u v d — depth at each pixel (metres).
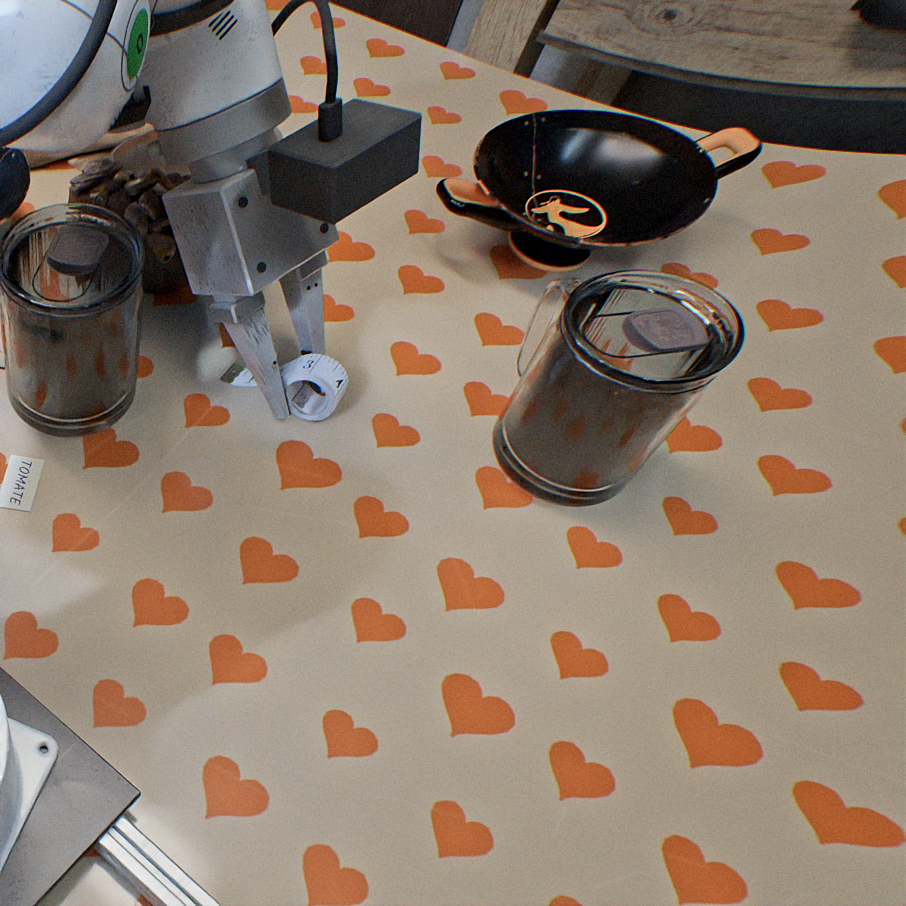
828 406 0.597
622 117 0.666
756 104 1.435
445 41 1.662
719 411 0.600
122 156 0.618
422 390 0.618
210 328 0.655
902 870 0.448
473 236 0.699
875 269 0.656
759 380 0.612
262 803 0.474
